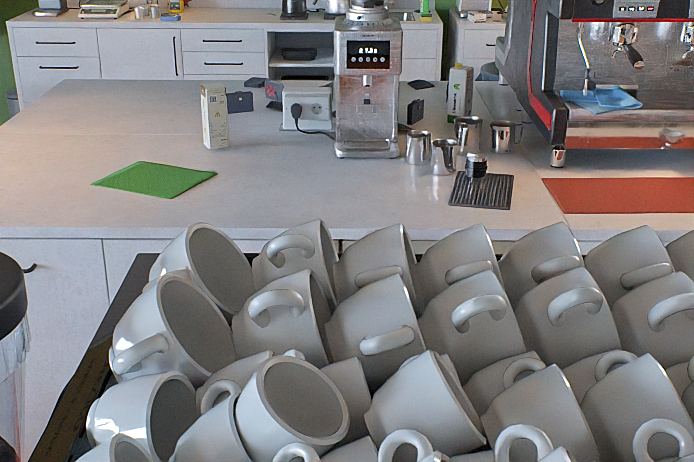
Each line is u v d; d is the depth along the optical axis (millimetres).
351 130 2792
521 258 673
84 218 2262
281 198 2402
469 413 509
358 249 675
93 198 2398
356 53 2587
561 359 583
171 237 2217
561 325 582
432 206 2349
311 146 2850
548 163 2692
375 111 2691
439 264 667
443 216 2282
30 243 2232
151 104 3344
